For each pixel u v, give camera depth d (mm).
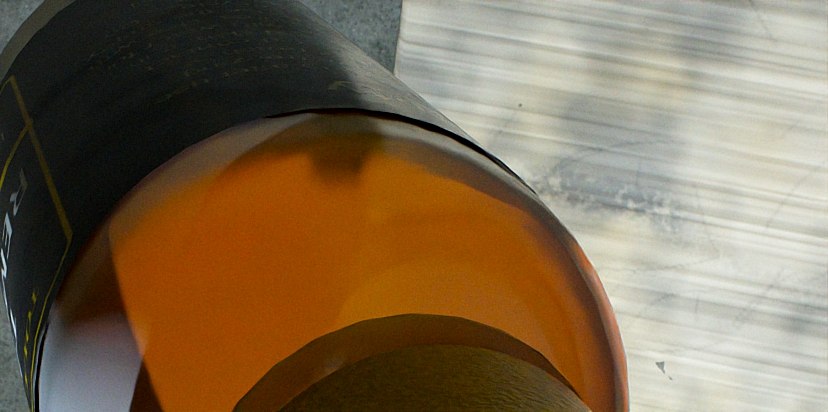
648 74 553
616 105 559
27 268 209
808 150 549
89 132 213
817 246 558
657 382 585
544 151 569
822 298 563
